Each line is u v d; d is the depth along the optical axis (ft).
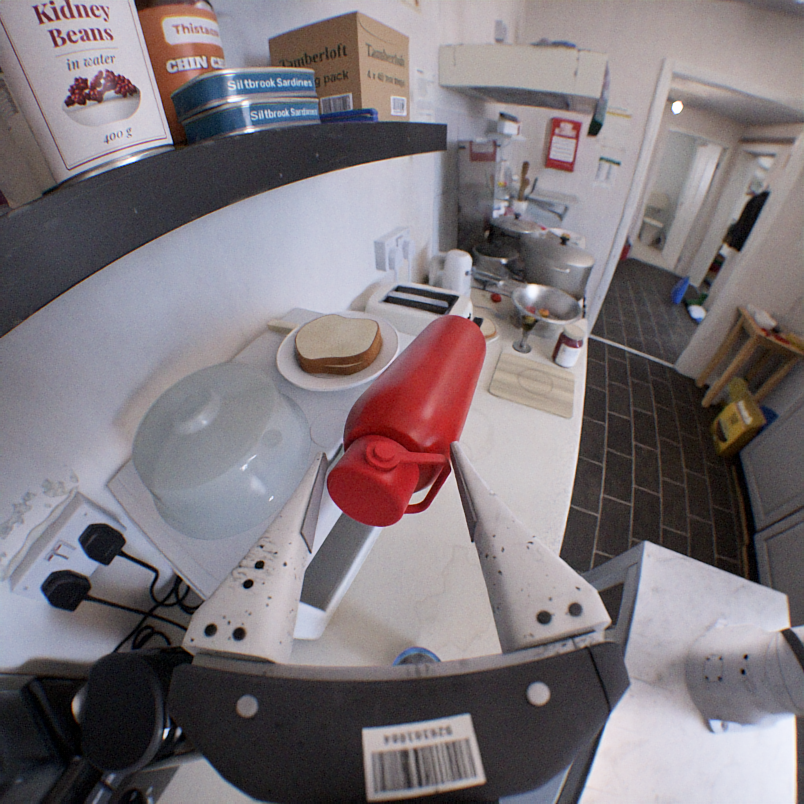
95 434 0.934
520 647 0.239
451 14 1.778
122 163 0.317
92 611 0.972
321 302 2.086
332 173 1.650
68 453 0.834
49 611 0.767
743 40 2.031
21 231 0.218
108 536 0.914
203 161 0.416
